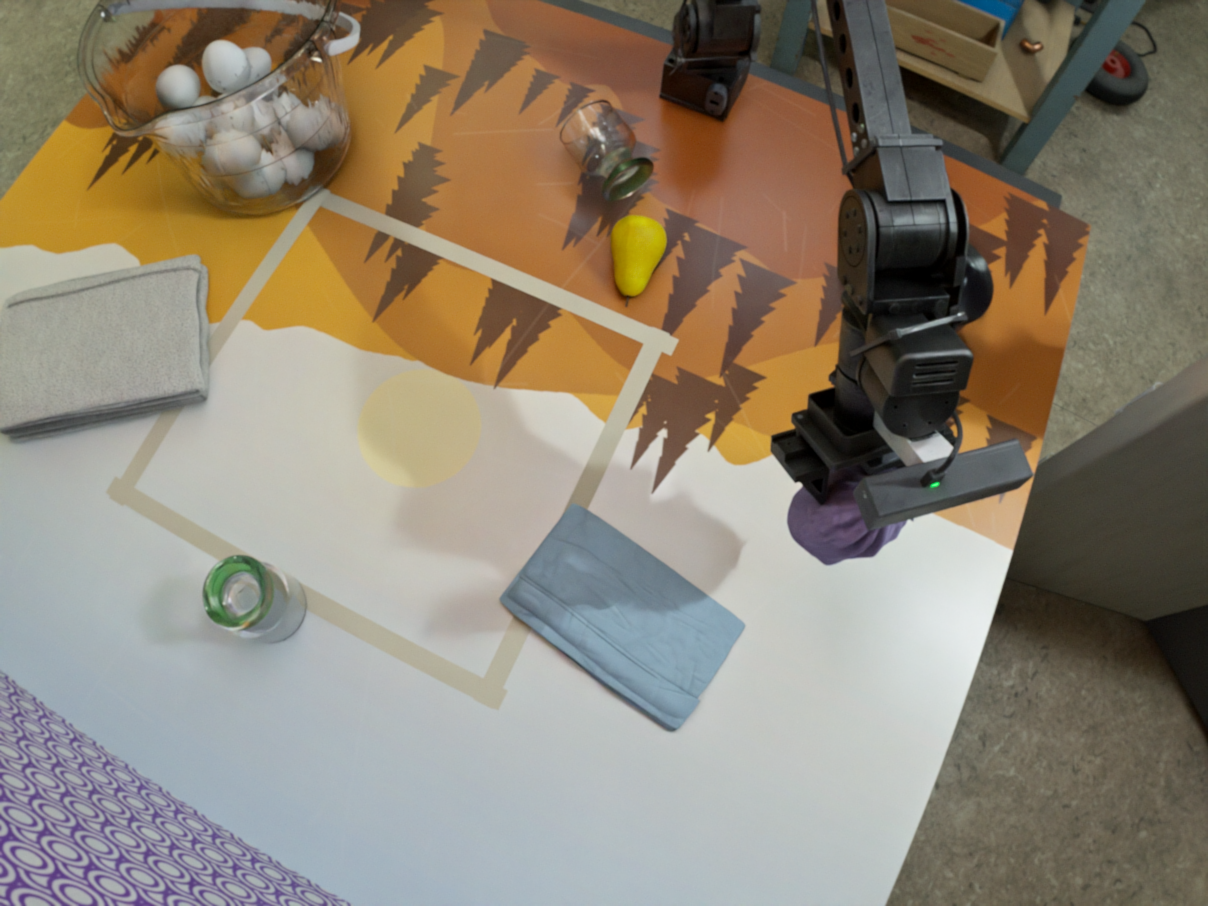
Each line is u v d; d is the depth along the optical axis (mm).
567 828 799
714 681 848
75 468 920
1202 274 1896
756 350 973
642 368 964
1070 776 1499
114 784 727
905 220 521
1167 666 1569
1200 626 1405
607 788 812
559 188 1047
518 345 973
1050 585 1546
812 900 773
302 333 978
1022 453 544
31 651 846
